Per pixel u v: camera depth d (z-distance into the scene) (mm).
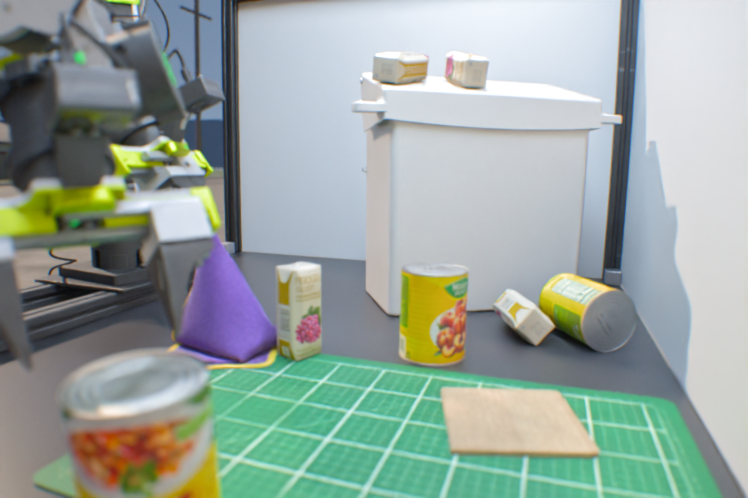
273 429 415
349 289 906
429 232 736
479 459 375
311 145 1186
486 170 740
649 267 713
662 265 635
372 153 813
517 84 847
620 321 607
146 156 519
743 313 364
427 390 494
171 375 275
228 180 1242
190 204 361
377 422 430
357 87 1132
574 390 495
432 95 700
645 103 814
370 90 760
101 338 627
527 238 773
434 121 706
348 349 609
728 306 396
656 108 725
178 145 561
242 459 370
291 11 1156
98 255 802
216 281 565
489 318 742
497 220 757
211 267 568
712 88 467
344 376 524
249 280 964
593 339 603
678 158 585
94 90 262
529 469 362
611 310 602
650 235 721
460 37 1046
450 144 722
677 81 605
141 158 518
